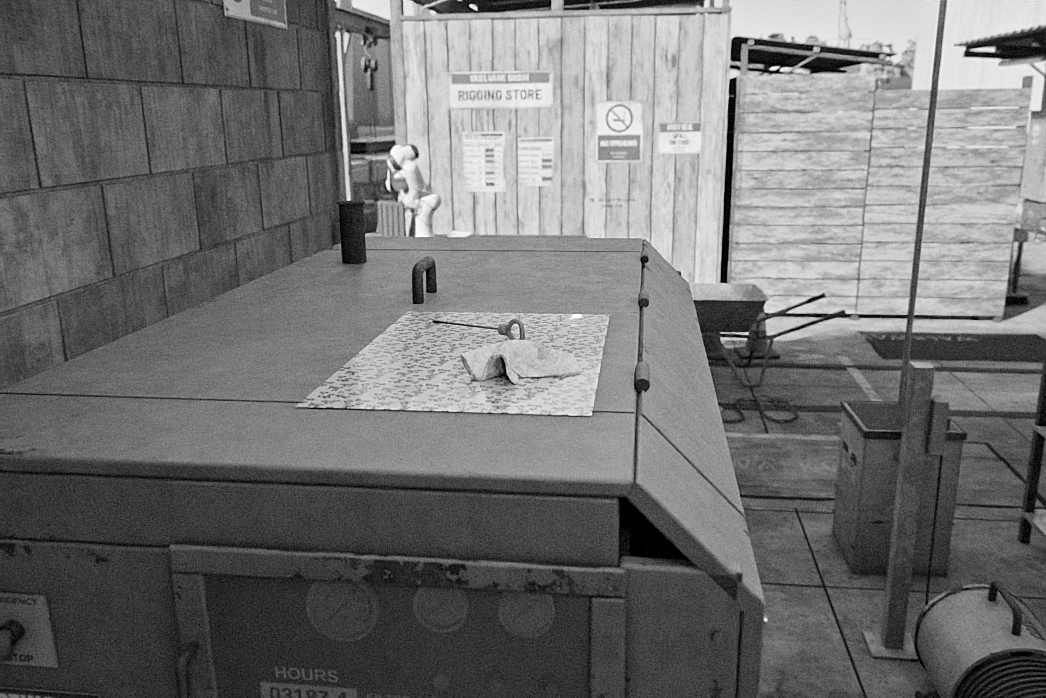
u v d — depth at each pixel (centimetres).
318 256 249.5
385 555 101.7
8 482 106.6
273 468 101.4
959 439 338.3
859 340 714.2
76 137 204.7
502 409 118.8
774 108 743.8
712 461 128.1
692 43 729.6
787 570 360.7
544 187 775.8
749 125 749.9
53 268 197.9
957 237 751.8
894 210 752.7
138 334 163.1
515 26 751.3
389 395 125.3
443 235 722.8
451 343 153.0
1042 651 240.9
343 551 103.1
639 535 240.0
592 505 97.6
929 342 705.3
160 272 241.7
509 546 100.2
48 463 105.1
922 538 350.9
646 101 746.1
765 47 734.2
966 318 783.3
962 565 362.9
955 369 631.4
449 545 101.1
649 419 118.2
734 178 766.3
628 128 753.2
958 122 728.3
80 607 109.9
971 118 726.2
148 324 236.5
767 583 351.6
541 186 775.9
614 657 100.7
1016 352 673.6
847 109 736.6
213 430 113.0
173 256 248.2
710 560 97.3
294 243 334.0
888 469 344.8
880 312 776.3
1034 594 340.8
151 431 112.9
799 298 782.2
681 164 755.8
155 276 239.3
